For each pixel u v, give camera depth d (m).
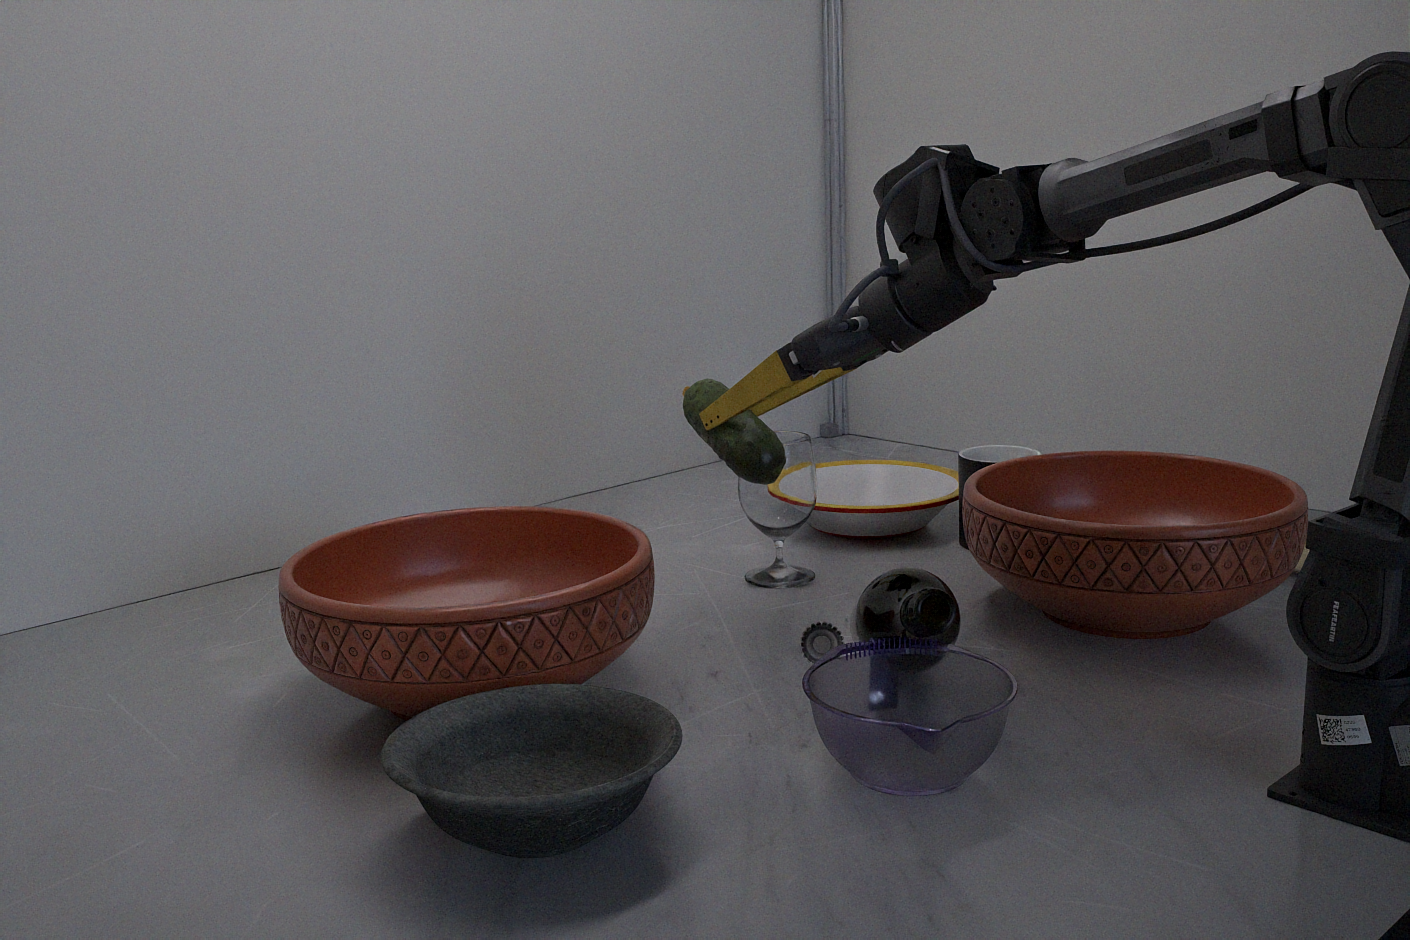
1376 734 0.804
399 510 1.498
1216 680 1.031
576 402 1.643
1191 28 1.484
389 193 1.434
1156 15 1.510
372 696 0.943
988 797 0.861
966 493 1.167
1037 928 0.716
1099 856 0.785
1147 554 1.035
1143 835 0.807
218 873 0.803
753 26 1.749
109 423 1.273
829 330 1.038
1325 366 1.445
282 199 1.355
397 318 1.462
